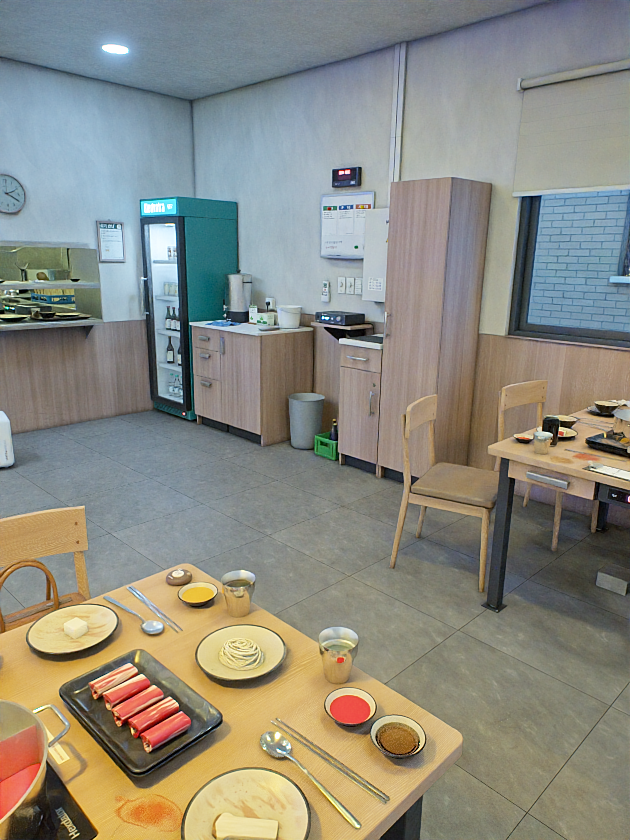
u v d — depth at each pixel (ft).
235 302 17.093
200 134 18.417
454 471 9.992
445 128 12.783
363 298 14.579
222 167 17.978
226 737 3.231
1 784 2.846
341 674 3.607
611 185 10.697
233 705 3.457
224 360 16.397
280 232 16.757
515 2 11.003
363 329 15.237
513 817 5.582
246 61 14.570
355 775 3.001
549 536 11.174
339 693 3.476
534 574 9.822
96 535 10.872
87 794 2.889
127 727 3.222
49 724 3.304
